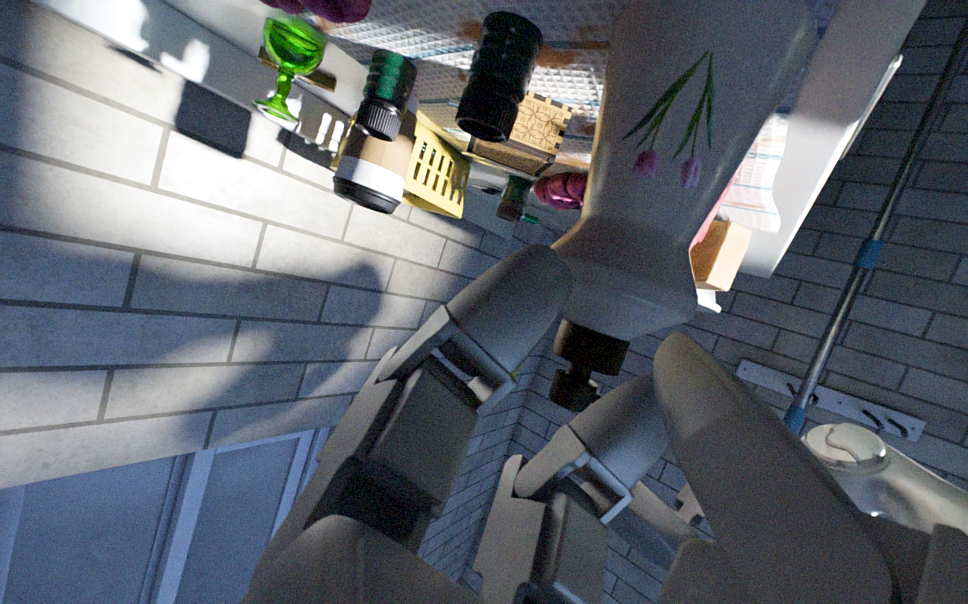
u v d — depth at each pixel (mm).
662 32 139
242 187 450
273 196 480
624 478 114
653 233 147
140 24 333
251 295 499
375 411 87
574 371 174
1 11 287
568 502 107
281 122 445
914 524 324
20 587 497
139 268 400
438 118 393
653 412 114
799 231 986
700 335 1087
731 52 130
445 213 570
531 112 277
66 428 397
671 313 144
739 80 132
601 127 162
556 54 223
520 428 1370
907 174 811
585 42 204
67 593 541
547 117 278
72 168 341
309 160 500
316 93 456
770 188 300
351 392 695
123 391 425
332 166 460
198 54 369
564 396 171
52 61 313
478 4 202
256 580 70
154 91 365
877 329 891
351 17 216
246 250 476
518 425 1376
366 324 669
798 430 952
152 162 381
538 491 114
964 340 816
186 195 411
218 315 476
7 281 333
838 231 944
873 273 903
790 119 214
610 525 421
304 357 593
